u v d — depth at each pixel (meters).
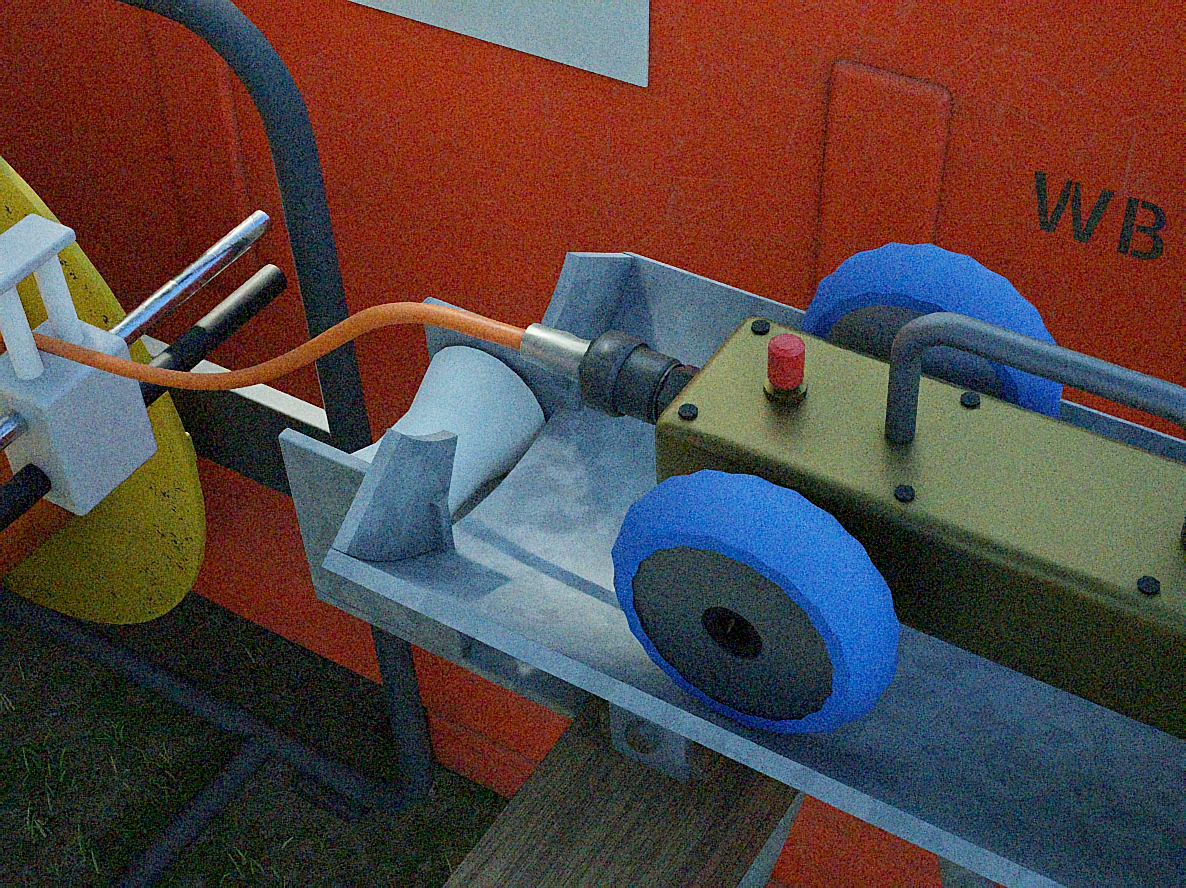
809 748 0.561
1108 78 0.861
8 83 1.358
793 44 0.950
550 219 1.120
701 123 1.013
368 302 1.265
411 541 0.634
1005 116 0.903
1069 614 0.513
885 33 0.915
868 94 0.934
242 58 0.908
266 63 0.911
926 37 0.903
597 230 1.103
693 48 0.987
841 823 1.177
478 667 0.689
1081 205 0.907
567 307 0.675
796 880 1.239
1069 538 0.517
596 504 0.678
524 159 1.104
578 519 0.674
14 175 1.035
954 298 0.578
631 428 0.696
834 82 0.942
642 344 0.606
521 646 0.566
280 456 1.135
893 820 0.511
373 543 0.612
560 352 0.613
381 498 0.606
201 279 0.963
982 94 0.904
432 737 1.411
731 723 0.560
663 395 0.591
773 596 0.511
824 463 0.545
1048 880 0.492
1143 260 0.905
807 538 0.502
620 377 0.597
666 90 1.014
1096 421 0.629
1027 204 0.924
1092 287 0.930
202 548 1.194
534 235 1.136
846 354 0.581
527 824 0.601
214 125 1.241
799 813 1.191
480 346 0.714
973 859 0.501
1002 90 0.896
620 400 0.599
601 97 1.043
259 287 1.012
